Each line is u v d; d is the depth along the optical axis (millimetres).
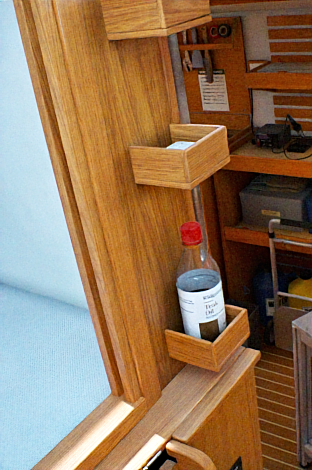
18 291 1427
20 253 1362
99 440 924
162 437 957
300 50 2433
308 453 2011
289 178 2628
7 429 994
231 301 2757
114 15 784
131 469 905
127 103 867
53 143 803
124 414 970
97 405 1017
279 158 2293
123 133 870
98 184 829
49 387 1082
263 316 2894
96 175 823
